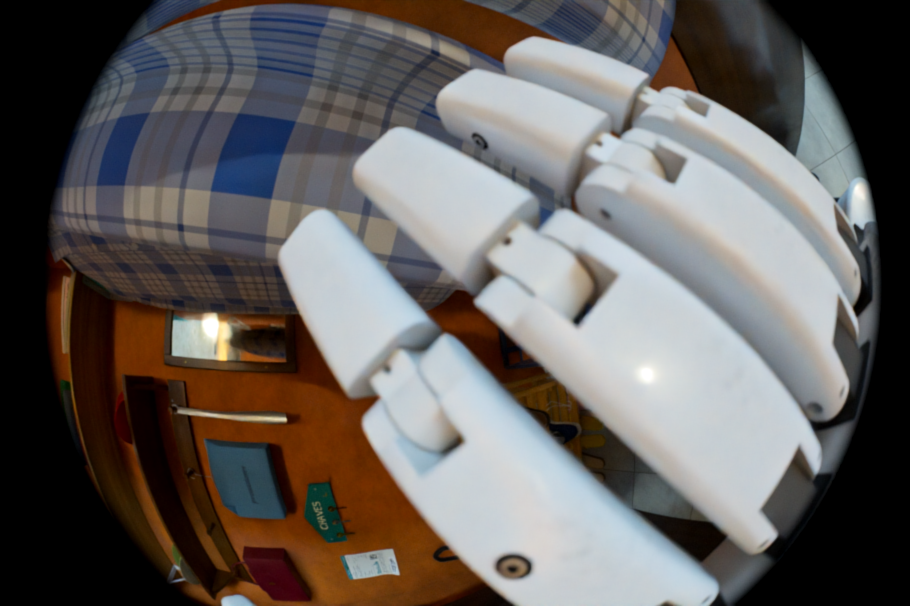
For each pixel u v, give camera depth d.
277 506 0.451
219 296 0.245
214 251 0.079
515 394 0.796
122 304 0.340
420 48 0.066
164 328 0.462
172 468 0.306
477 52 0.084
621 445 0.897
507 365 1.109
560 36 0.081
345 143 0.095
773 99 0.140
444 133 0.124
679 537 0.405
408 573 0.591
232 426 0.526
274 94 0.074
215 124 0.059
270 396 0.636
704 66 0.182
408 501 0.738
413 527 0.700
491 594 0.431
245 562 0.257
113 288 0.125
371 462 0.734
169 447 0.335
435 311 1.048
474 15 0.168
